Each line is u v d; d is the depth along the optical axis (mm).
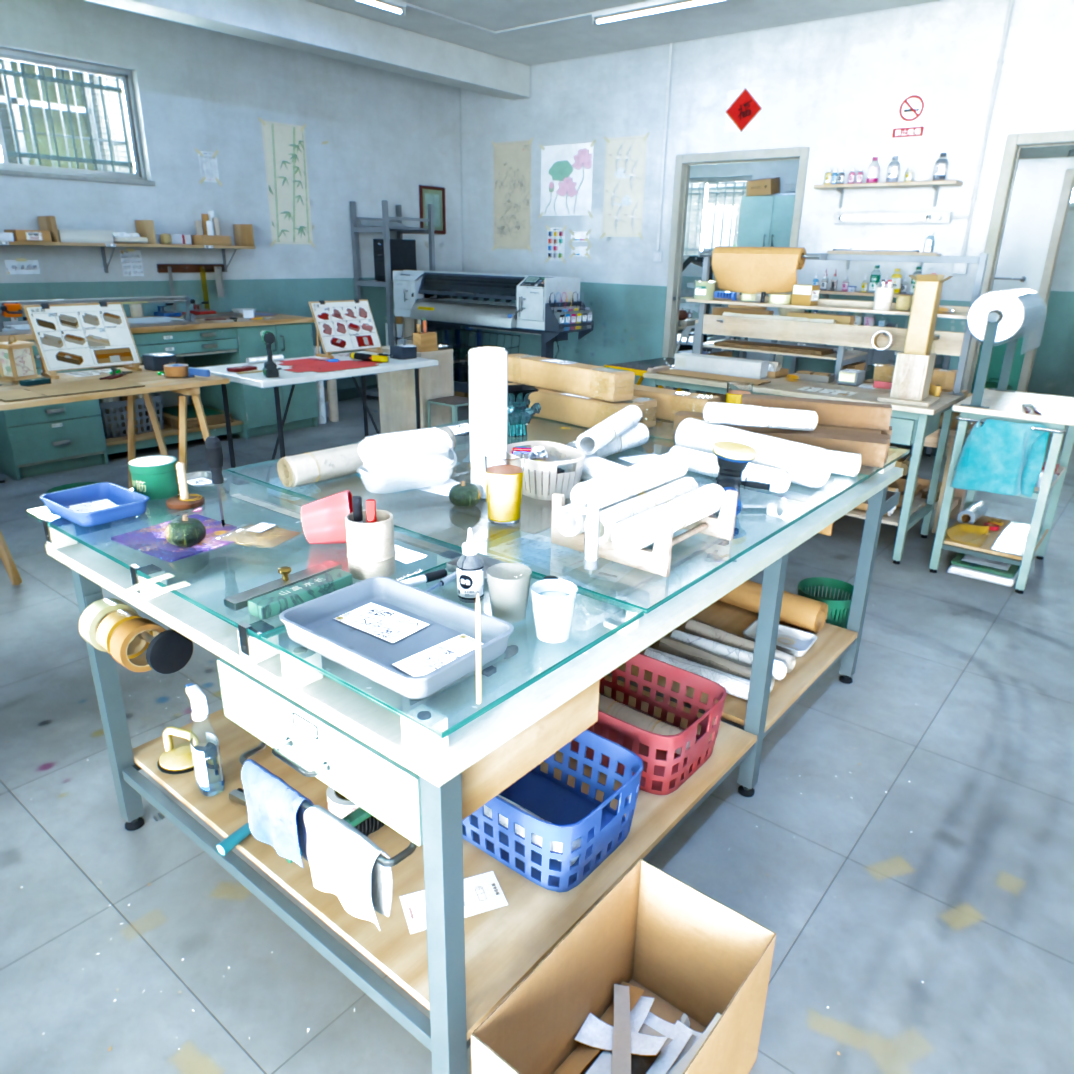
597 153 6944
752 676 2006
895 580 3559
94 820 1981
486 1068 1138
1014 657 2891
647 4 5244
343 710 1112
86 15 5172
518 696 1156
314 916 1711
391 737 1053
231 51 5940
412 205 7579
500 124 7511
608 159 6890
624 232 6975
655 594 1511
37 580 3370
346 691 1159
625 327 7217
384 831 1678
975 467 3330
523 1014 1250
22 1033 1446
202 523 1538
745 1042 1329
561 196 7288
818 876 1851
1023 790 2167
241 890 1776
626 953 1526
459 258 8206
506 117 7447
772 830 1996
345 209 7017
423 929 1438
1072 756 2320
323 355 4753
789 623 2630
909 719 2489
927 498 4044
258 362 4460
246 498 1829
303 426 6294
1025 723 2481
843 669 2682
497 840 1578
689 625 2536
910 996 1555
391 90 7102
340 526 1512
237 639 1305
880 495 2454
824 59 5622
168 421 5657
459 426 2280
